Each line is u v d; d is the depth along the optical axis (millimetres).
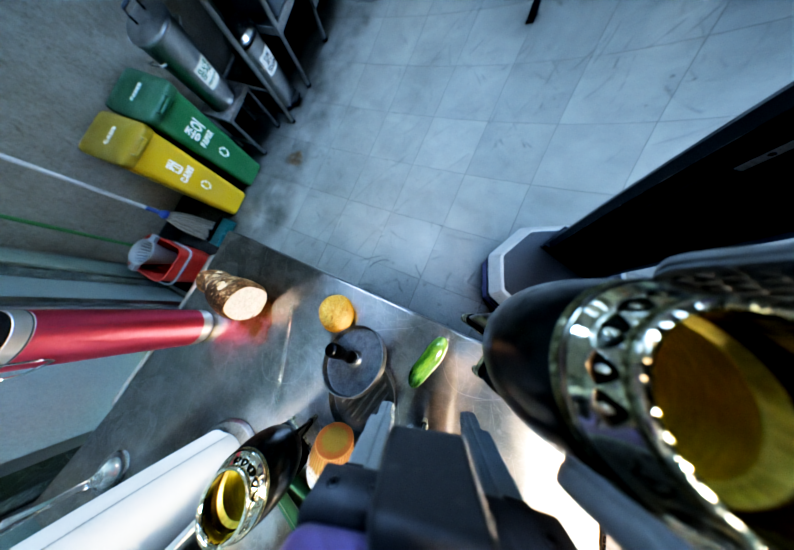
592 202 1072
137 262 1467
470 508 52
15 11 1249
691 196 445
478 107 1357
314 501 75
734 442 88
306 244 1502
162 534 283
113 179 1525
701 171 415
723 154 390
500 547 65
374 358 320
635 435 61
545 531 70
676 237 509
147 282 1558
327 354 267
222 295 357
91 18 1368
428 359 297
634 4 1233
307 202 1584
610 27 1240
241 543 346
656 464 59
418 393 319
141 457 426
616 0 1263
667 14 1181
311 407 360
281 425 300
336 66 1789
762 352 79
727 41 1093
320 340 383
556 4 1354
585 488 62
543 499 263
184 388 439
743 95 1033
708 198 434
